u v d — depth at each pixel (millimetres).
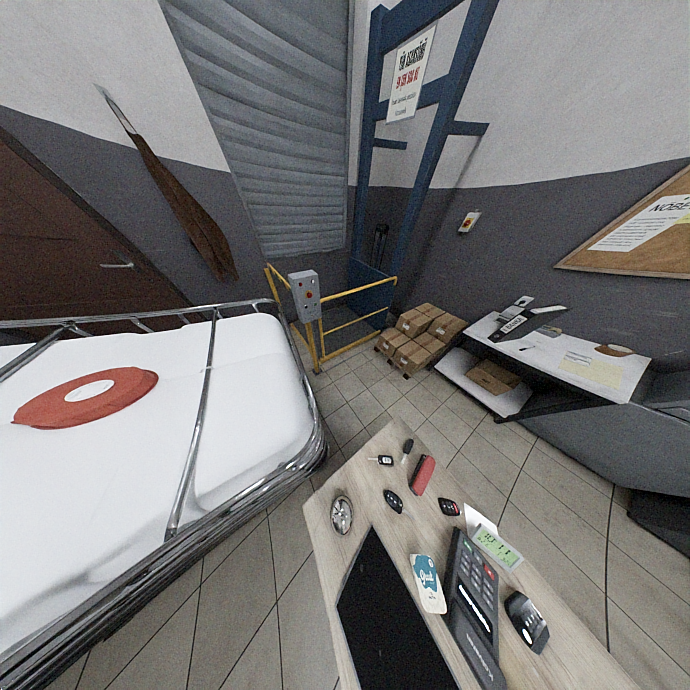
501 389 1659
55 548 413
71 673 973
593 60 1198
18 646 361
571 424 1409
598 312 1388
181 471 457
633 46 1140
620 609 1138
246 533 1135
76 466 477
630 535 1319
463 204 1677
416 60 1263
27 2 1005
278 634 965
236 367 683
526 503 1327
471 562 490
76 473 470
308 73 1520
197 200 1395
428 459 605
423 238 2056
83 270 1382
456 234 1788
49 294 1401
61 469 475
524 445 1582
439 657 435
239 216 1555
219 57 1308
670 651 1102
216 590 1032
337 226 2271
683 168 1121
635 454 1287
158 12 1096
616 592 1167
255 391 610
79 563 402
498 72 1404
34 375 645
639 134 1155
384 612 452
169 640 978
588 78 1210
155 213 1346
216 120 1383
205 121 1258
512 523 1251
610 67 1174
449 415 1710
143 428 525
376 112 1528
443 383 1983
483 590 470
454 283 1969
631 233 1218
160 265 1505
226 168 1383
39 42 1034
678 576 1252
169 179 1242
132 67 1113
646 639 1105
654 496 1385
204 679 929
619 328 1369
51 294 1404
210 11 1252
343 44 1578
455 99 1162
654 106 1128
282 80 1464
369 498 568
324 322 2726
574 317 1461
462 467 1417
